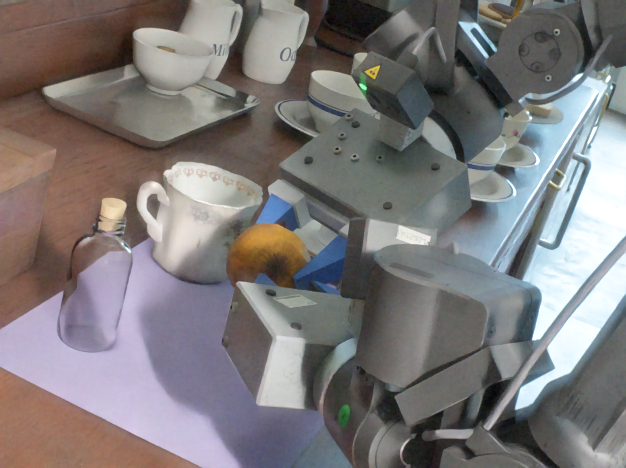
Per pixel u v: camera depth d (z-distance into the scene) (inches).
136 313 30.13
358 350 19.98
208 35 50.59
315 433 27.27
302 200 29.55
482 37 31.18
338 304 24.56
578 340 37.30
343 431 20.40
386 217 27.96
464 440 18.81
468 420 18.69
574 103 70.72
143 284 31.77
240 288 24.01
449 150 29.97
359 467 20.05
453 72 30.59
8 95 42.27
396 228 21.85
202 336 30.04
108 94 45.98
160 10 52.04
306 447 26.65
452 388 18.40
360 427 19.86
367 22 69.74
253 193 33.75
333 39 67.27
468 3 31.53
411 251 20.15
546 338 16.69
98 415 25.31
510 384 17.34
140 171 39.49
